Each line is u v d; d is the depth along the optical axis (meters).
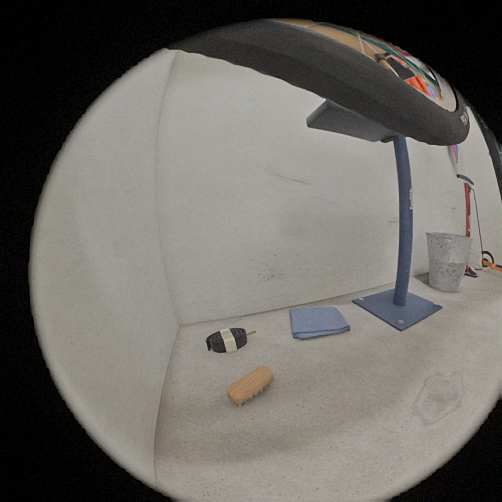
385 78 0.061
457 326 0.404
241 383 0.301
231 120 0.467
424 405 0.218
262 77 0.442
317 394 0.303
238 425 0.243
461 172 0.905
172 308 0.527
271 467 0.169
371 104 0.080
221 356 0.423
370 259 0.744
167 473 0.124
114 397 0.143
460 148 0.836
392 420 0.214
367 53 0.463
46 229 0.073
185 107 0.407
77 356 0.104
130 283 0.281
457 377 0.242
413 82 0.472
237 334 0.463
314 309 0.612
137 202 0.325
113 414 0.123
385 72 0.058
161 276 0.469
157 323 0.382
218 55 0.056
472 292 0.581
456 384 0.227
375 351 0.397
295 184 0.581
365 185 0.659
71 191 0.109
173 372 0.356
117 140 0.194
